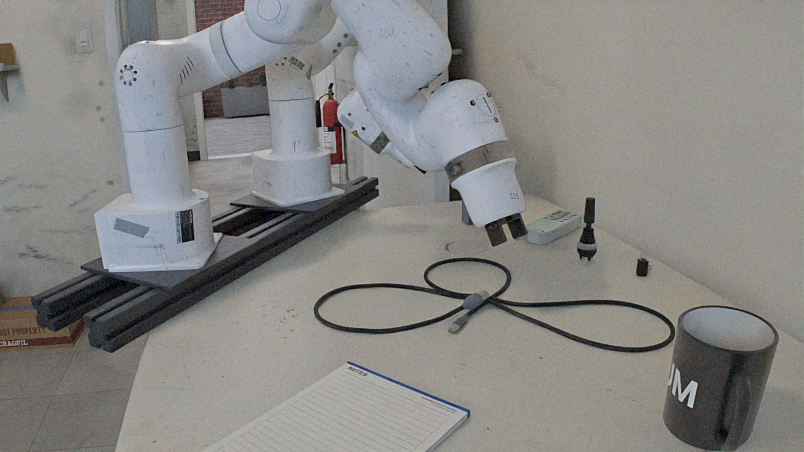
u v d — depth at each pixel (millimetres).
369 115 935
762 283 634
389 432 457
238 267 789
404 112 659
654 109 805
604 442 439
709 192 713
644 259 752
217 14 8585
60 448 1481
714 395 396
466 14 1469
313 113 991
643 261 749
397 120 650
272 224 895
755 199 635
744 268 662
